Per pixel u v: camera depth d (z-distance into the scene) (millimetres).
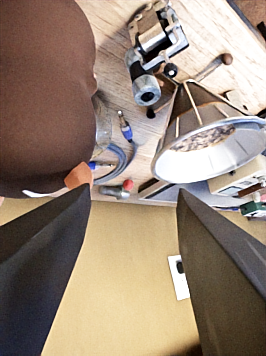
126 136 354
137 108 323
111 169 472
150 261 655
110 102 303
